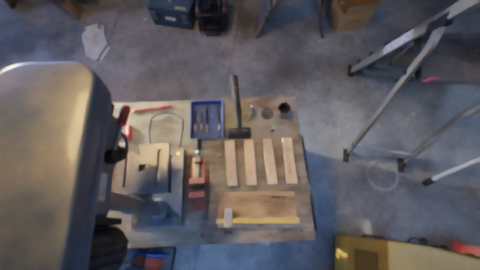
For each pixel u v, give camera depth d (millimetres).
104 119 484
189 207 1032
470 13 2384
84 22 2482
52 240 360
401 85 1309
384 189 1869
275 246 1754
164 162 877
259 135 1132
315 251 1738
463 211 1808
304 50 2309
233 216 1004
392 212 1812
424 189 1862
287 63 2266
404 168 1889
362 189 1873
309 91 2164
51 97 440
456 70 1222
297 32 2380
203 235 994
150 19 2474
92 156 434
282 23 2421
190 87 2205
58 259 352
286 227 997
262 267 1712
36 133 417
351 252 1407
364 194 1860
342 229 1782
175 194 1020
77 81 450
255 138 1127
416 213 1806
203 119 1162
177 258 1743
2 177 393
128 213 836
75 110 430
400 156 1951
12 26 2463
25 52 2367
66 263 359
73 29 2455
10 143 412
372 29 2374
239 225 992
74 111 429
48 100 438
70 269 367
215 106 1184
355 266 1336
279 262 1720
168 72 2262
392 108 2091
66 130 418
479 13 2376
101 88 474
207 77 2236
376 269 1130
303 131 2040
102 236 514
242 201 1023
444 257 1050
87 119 427
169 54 2328
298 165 1081
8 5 2502
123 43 2382
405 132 2017
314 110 2101
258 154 1102
